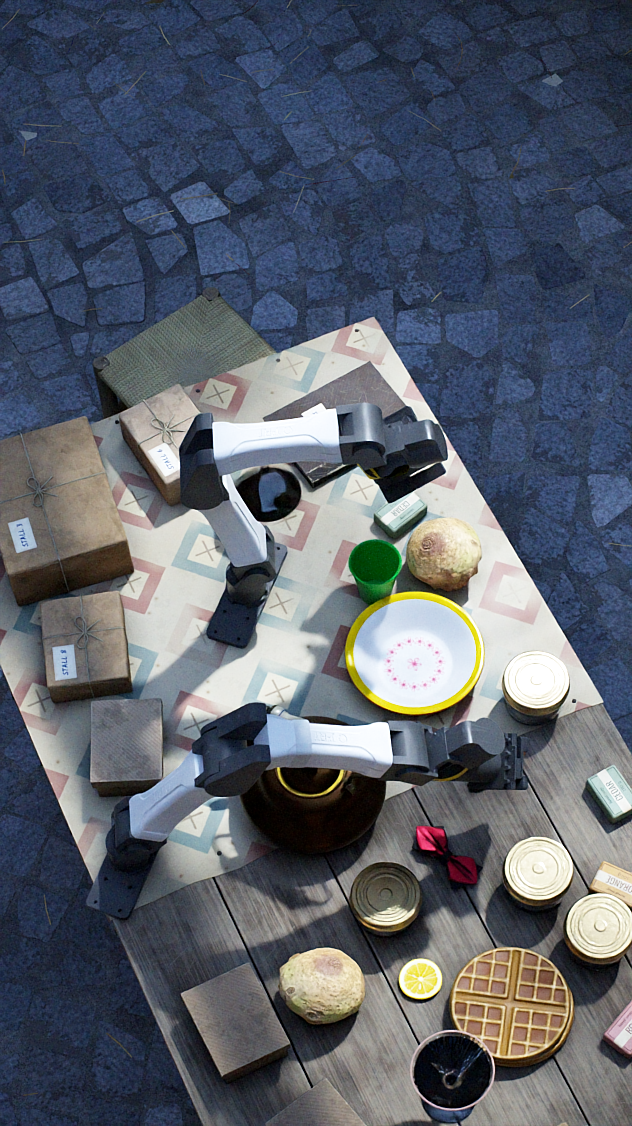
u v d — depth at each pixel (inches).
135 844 111.09
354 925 113.58
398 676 121.48
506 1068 108.80
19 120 188.49
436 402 169.43
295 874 115.35
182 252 179.00
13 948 145.52
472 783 110.75
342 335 135.29
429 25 193.05
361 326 135.63
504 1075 108.59
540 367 170.99
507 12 193.68
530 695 117.21
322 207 181.08
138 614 124.66
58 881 148.14
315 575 125.63
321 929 113.53
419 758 105.16
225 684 121.90
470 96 187.79
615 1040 108.22
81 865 148.74
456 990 109.71
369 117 186.85
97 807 117.95
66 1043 141.60
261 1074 109.19
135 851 111.22
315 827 113.09
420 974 111.52
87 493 124.36
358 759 104.29
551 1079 108.35
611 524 162.60
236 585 121.28
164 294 176.57
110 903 114.34
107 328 175.14
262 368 134.10
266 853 116.05
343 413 109.34
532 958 110.56
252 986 109.04
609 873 113.40
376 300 175.30
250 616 123.82
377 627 122.29
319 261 177.80
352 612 124.16
